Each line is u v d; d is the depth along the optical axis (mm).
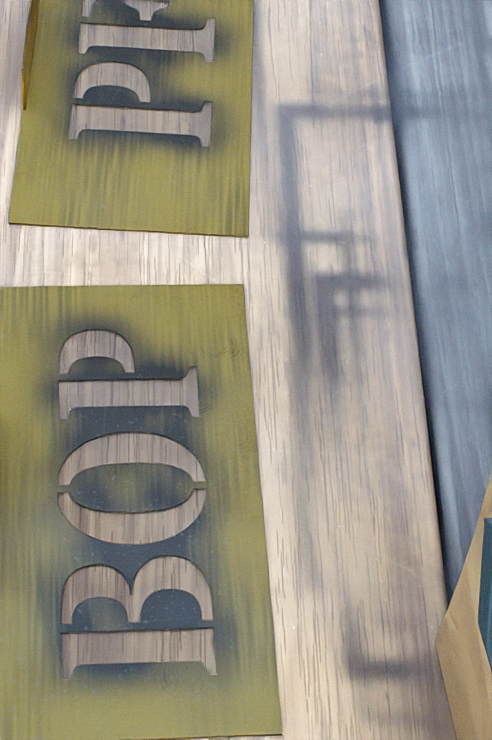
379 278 762
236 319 743
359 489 699
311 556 680
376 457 709
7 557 670
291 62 836
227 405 717
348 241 773
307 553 681
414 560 682
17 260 756
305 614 666
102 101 812
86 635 655
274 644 656
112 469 696
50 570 668
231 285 754
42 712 634
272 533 685
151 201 778
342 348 739
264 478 700
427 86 832
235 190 785
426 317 751
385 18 857
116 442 705
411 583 676
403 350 741
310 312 749
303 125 812
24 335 731
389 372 734
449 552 688
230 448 705
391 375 733
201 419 713
